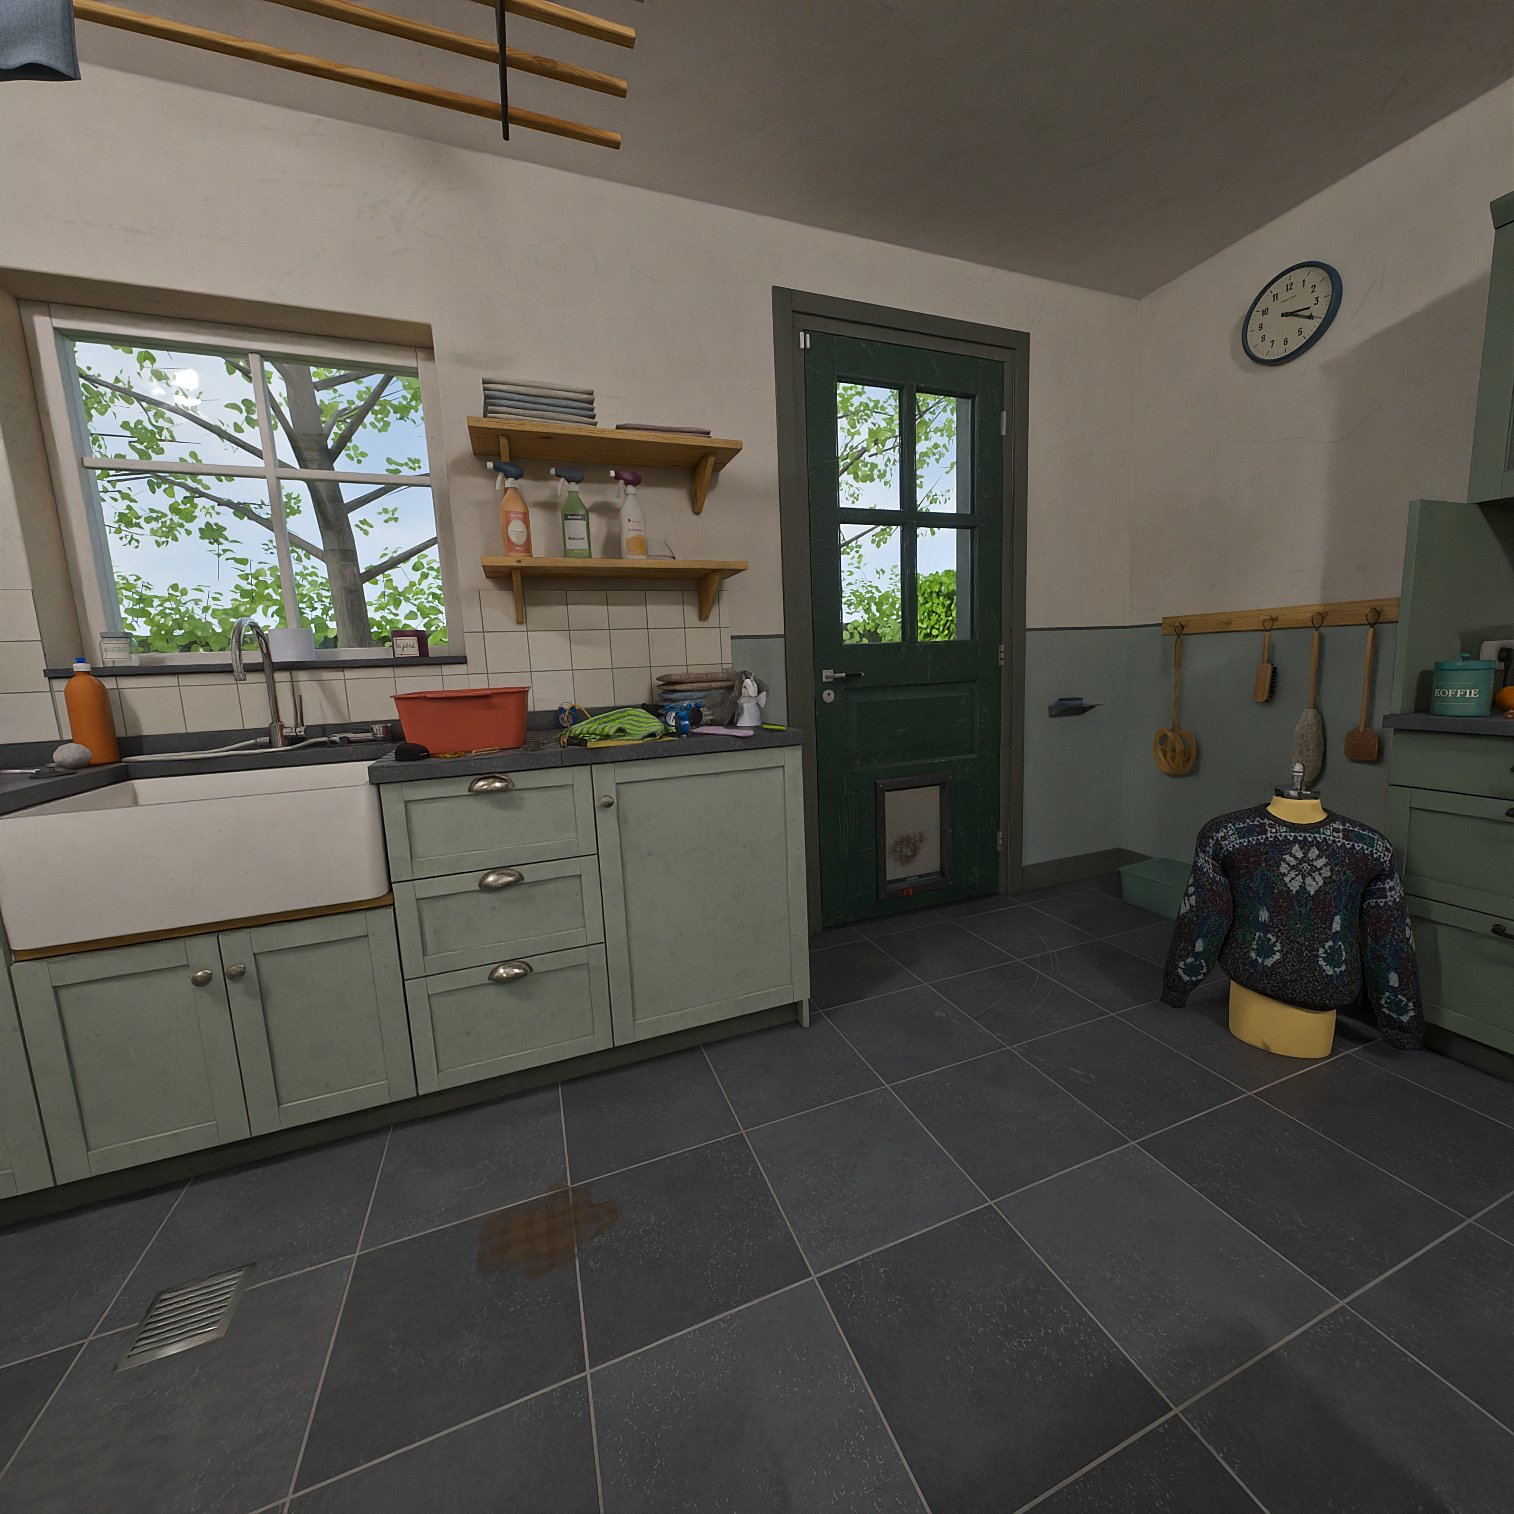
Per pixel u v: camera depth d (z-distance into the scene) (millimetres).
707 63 1649
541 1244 1257
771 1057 1821
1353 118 1908
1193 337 2660
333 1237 1293
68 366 1780
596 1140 1529
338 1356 1065
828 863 2614
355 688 1937
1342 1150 1408
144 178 1645
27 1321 1146
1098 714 3062
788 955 1898
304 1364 1055
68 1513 876
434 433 2078
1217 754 2719
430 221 1877
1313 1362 998
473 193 1908
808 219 2249
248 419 6117
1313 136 1970
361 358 1986
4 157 1552
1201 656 2746
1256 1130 1475
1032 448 2747
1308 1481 857
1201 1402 951
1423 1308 1071
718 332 2213
